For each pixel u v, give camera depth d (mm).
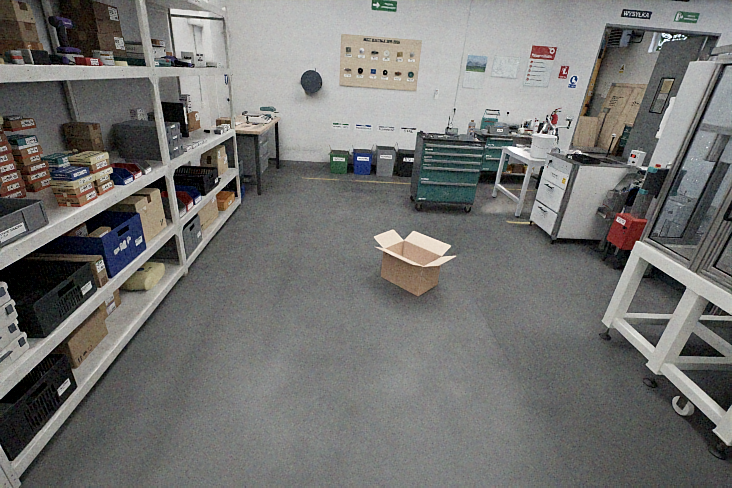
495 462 1740
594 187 3897
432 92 6215
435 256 3114
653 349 2271
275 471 1632
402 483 1622
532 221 4824
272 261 3369
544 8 5756
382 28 5775
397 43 5858
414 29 5801
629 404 2118
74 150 2380
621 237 3586
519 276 3429
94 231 2136
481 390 2138
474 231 4369
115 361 2150
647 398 2169
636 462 1790
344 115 6311
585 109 12048
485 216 4877
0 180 1754
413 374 2216
